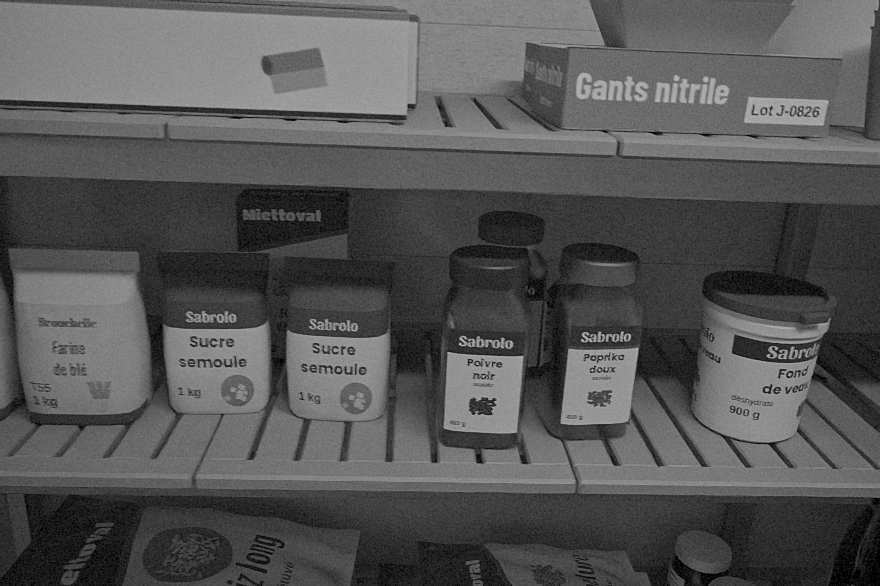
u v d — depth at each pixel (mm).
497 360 693
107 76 586
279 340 895
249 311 740
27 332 704
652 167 636
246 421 760
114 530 965
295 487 673
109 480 662
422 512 1161
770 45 788
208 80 592
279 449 713
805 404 851
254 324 744
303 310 727
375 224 1004
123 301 710
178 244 1002
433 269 1028
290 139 569
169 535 948
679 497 751
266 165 622
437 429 763
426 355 978
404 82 601
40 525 1122
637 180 640
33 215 981
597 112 617
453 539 1181
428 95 882
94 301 702
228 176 624
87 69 584
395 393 836
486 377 699
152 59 584
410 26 679
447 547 1005
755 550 1212
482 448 732
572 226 1016
